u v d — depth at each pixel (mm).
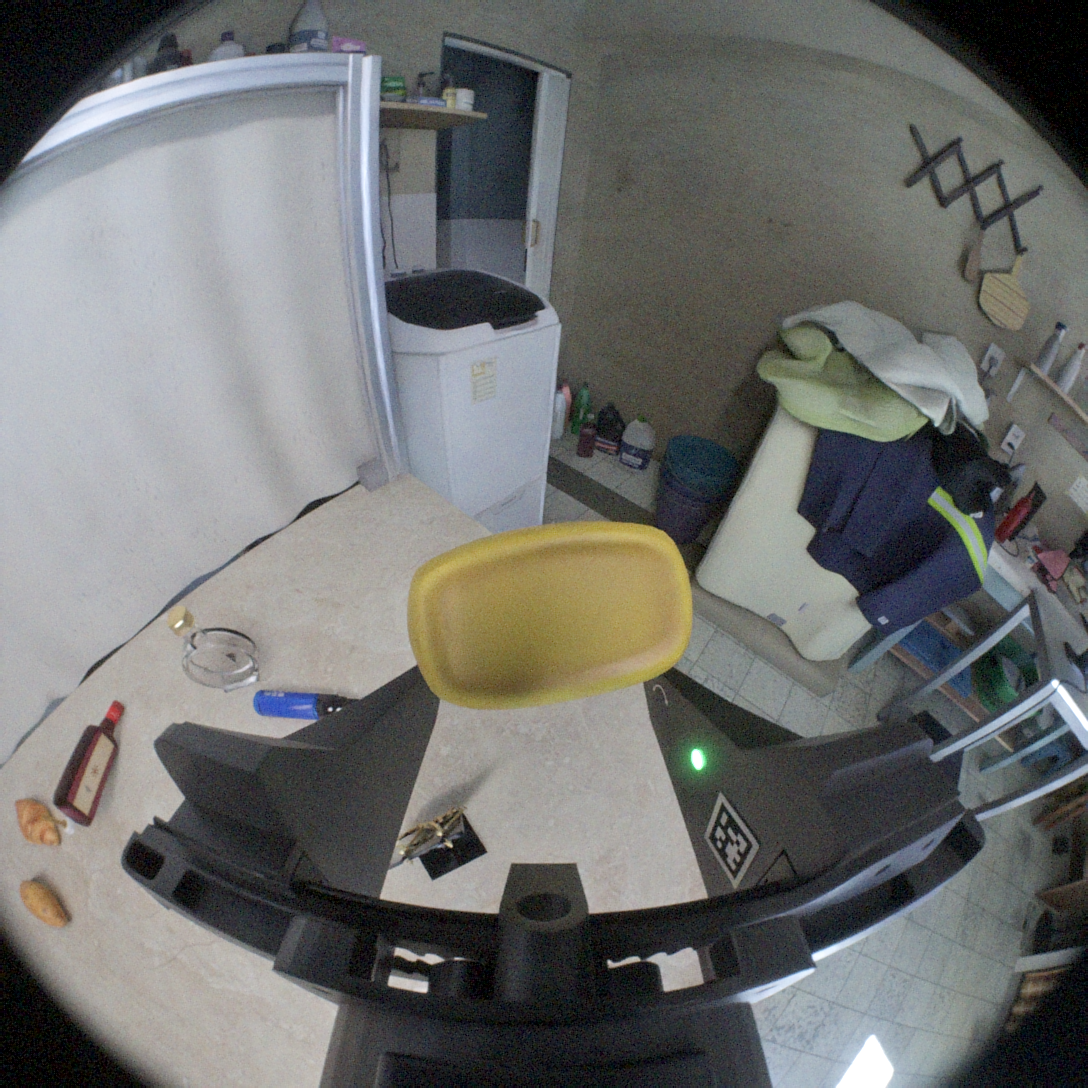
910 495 742
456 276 844
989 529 592
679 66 737
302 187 271
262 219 262
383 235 963
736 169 990
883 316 778
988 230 445
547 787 341
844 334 773
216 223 228
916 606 818
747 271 1272
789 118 693
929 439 654
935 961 429
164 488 346
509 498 1213
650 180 1238
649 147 1119
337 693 380
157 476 331
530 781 344
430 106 588
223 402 361
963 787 913
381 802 76
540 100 940
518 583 86
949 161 394
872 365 649
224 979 139
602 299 1814
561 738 377
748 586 1301
